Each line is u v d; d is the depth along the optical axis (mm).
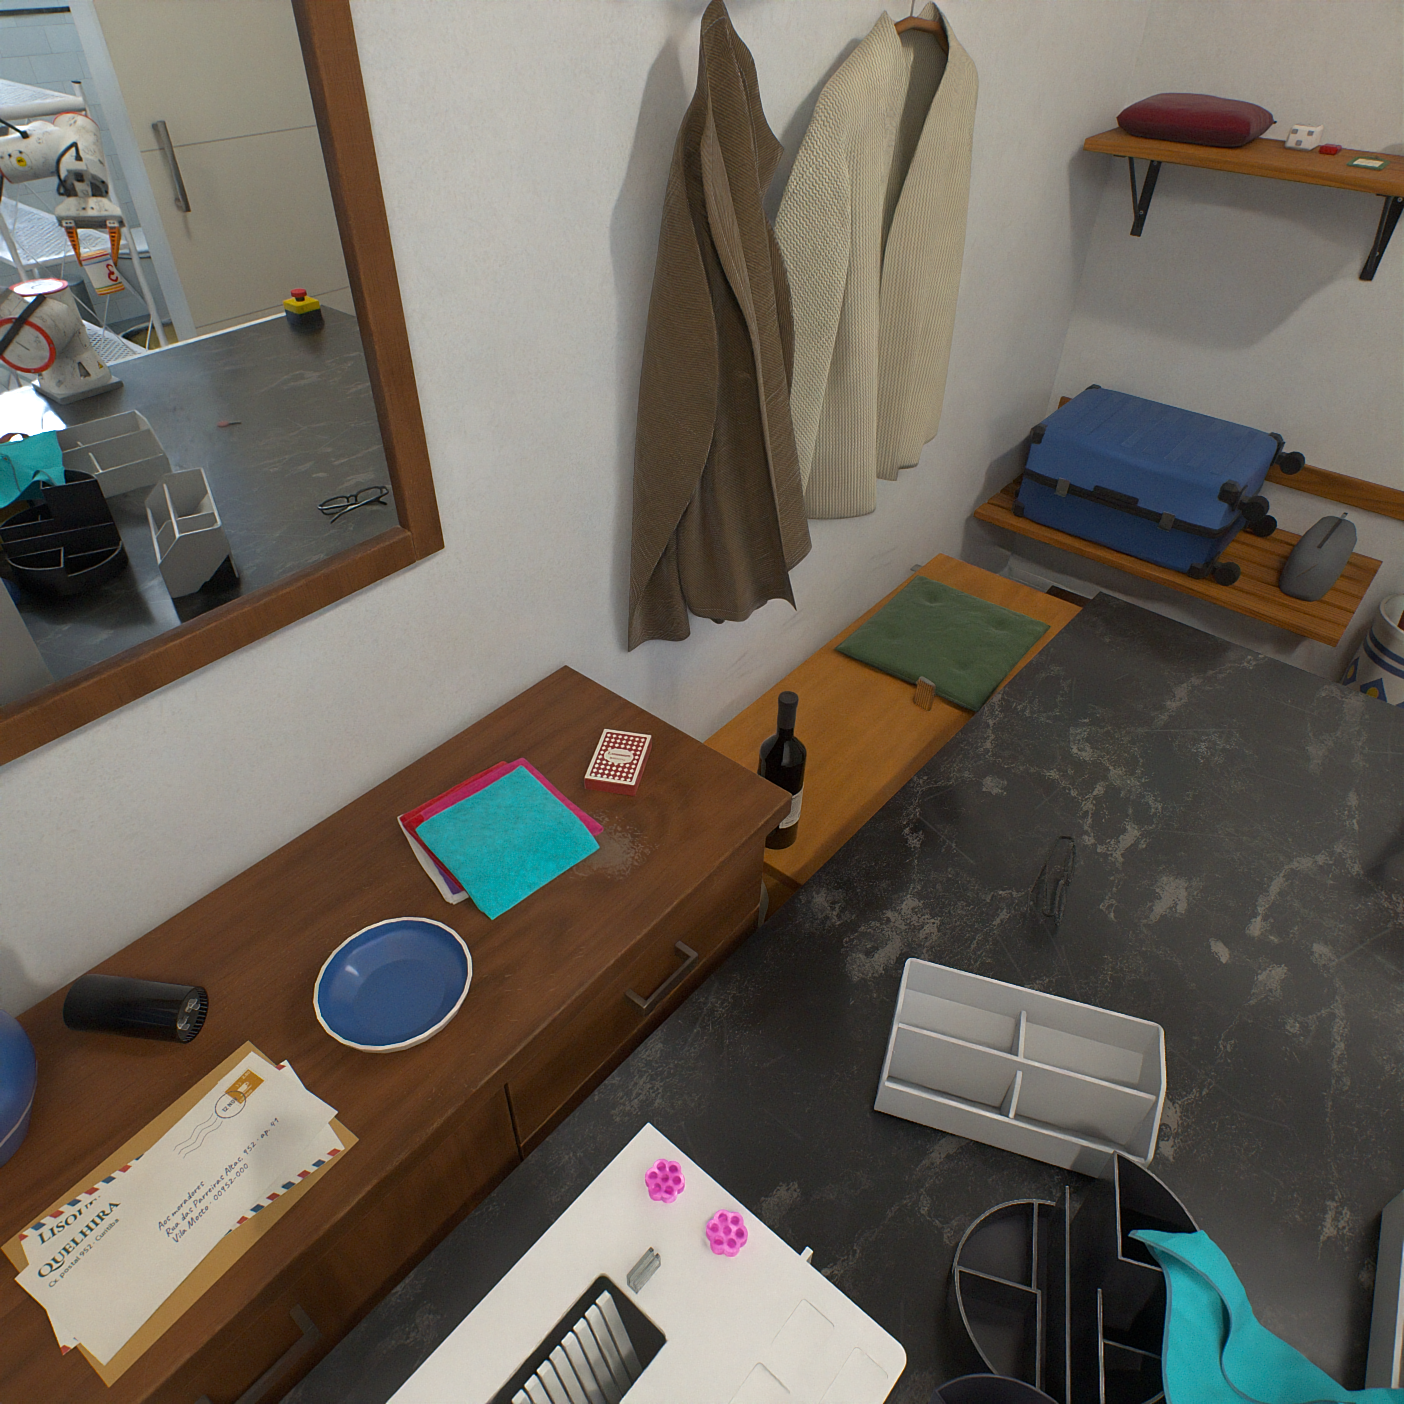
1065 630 1582
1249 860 1208
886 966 1081
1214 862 1205
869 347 1469
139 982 922
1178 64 2025
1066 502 2239
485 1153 1007
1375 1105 964
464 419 1084
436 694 1234
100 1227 796
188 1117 868
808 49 1264
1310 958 1097
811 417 1478
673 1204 690
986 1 1535
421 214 939
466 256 997
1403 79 1816
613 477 1323
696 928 1189
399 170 903
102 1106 878
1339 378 2111
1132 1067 937
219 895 1063
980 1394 691
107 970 988
